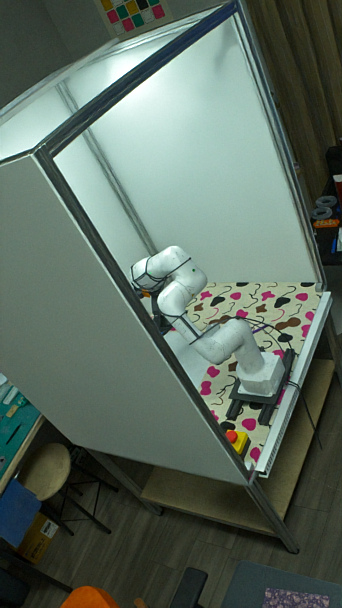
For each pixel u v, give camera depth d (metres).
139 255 2.053
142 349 1.022
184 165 1.669
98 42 2.312
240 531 2.129
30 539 2.344
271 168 1.549
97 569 2.252
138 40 1.284
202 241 1.963
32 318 1.103
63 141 0.716
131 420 1.379
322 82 2.085
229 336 1.416
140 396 1.220
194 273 1.390
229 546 2.100
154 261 1.455
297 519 2.069
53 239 0.821
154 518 2.330
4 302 1.093
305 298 1.872
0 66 2.061
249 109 1.391
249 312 1.936
